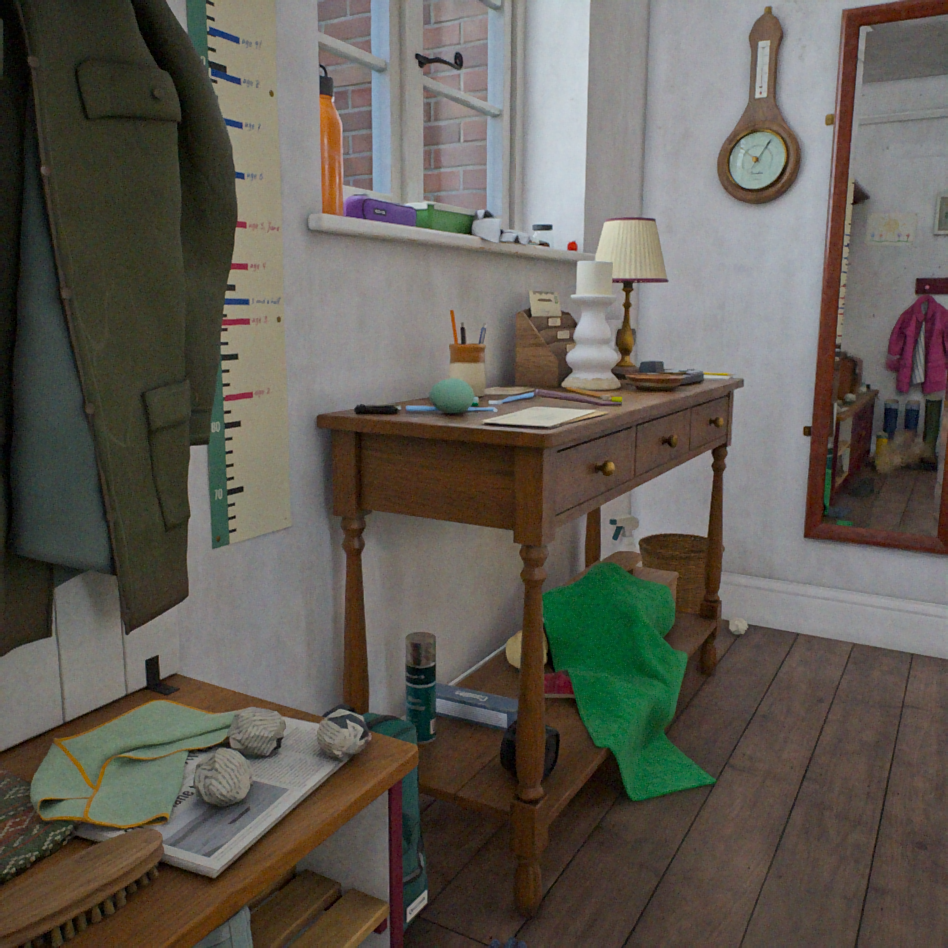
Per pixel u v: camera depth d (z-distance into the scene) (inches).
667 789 70.20
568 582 85.30
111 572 39.72
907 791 70.58
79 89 36.89
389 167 75.49
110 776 37.71
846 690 89.36
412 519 68.87
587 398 61.86
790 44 97.05
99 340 38.02
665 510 112.22
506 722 66.41
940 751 77.04
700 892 58.18
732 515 108.01
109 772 37.96
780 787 71.06
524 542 51.17
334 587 60.94
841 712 84.45
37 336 36.18
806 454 102.60
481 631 80.83
